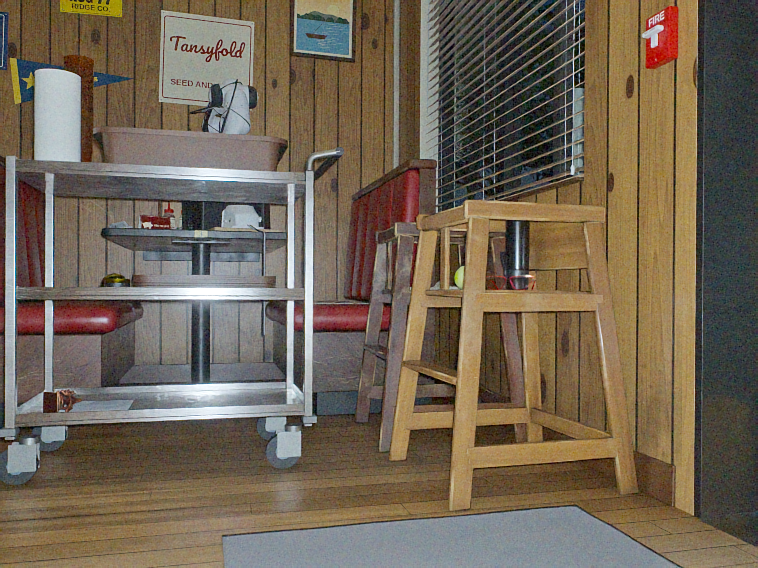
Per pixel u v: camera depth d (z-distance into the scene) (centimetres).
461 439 158.0
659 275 166.6
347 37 388.7
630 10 178.6
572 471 191.3
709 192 152.3
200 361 285.8
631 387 177.4
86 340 247.5
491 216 165.2
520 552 130.7
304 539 136.8
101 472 187.5
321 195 386.3
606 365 170.8
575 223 180.8
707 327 152.3
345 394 275.2
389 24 396.0
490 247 232.5
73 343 246.4
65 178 181.9
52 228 213.8
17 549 132.2
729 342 153.9
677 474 159.9
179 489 172.1
